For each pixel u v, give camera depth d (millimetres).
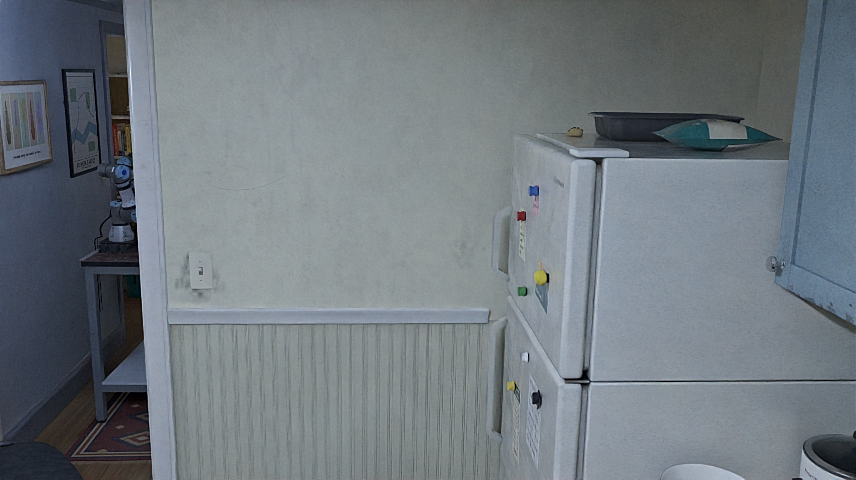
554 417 1713
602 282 1622
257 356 2423
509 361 2294
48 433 3903
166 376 2401
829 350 1686
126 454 3692
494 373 2482
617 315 1640
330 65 2247
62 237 4205
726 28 2289
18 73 3683
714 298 1644
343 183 2322
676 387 1684
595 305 1636
